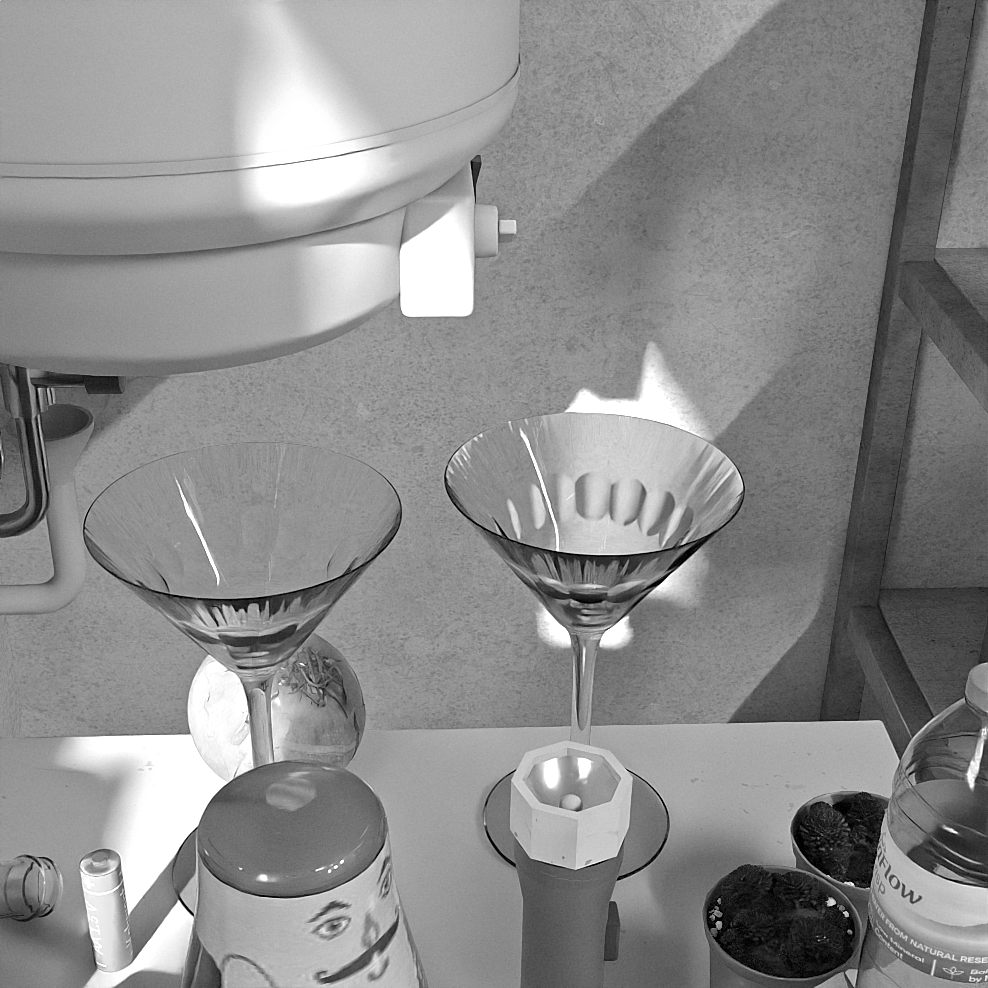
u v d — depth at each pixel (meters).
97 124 0.709
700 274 1.363
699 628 1.551
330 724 0.624
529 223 1.332
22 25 0.686
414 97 0.778
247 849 0.400
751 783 0.663
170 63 0.702
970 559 1.526
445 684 1.569
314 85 0.735
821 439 1.451
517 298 1.365
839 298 1.381
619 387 1.414
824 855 0.563
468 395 1.410
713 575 1.520
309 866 0.398
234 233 0.770
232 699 0.617
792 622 1.553
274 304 0.831
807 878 0.537
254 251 0.804
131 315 0.808
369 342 1.379
